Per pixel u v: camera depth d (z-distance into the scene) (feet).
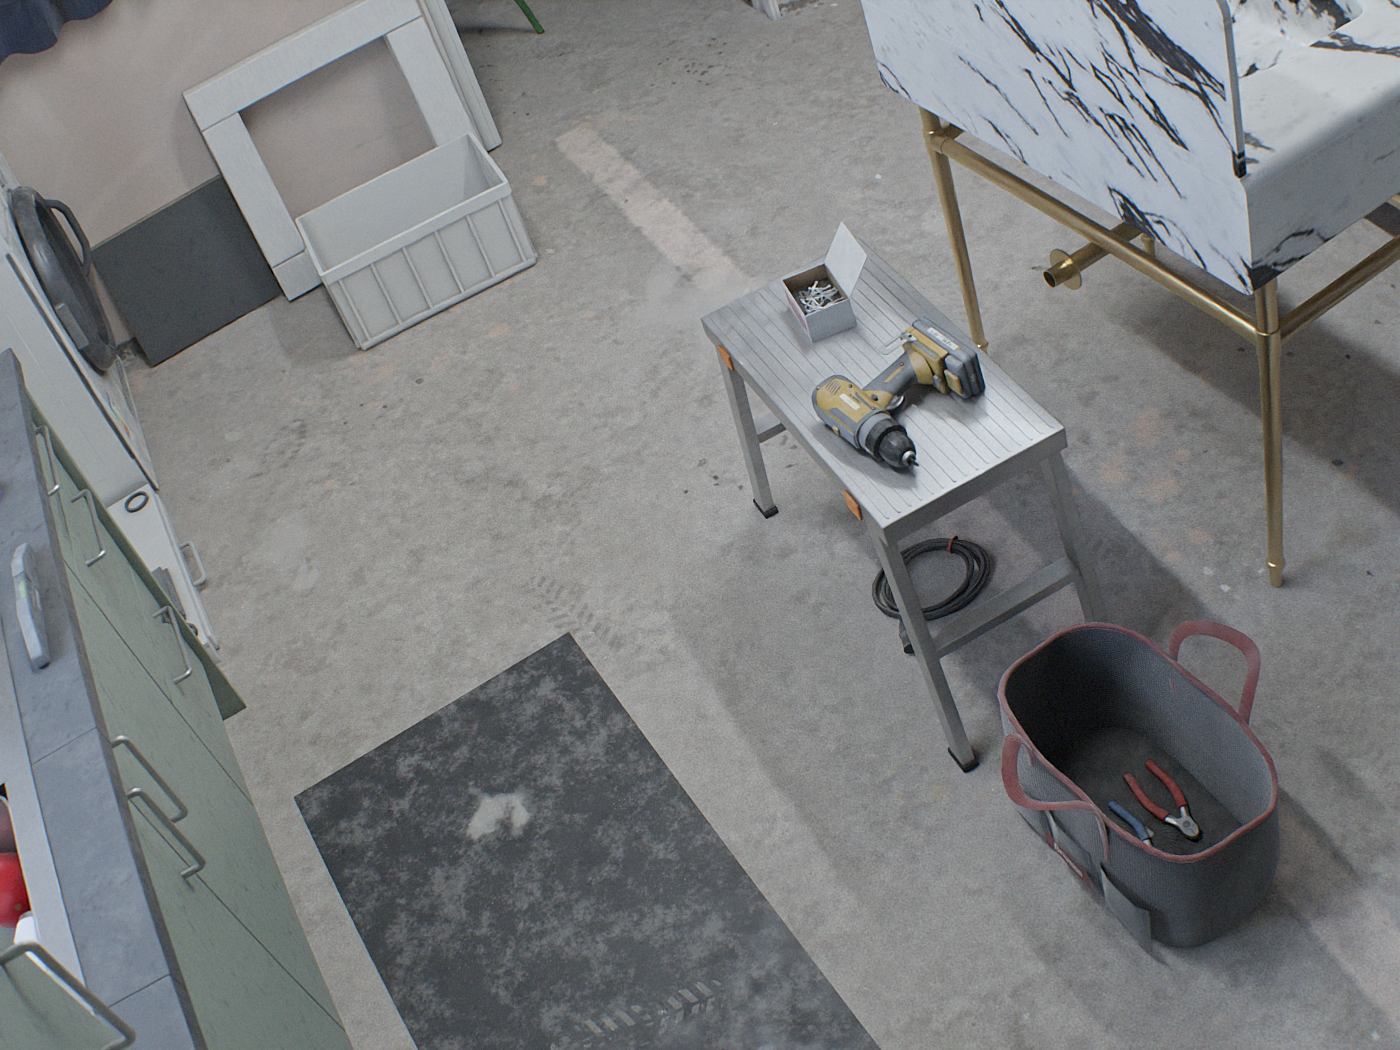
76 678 5.940
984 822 8.014
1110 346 10.158
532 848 8.607
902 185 11.923
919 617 7.735
